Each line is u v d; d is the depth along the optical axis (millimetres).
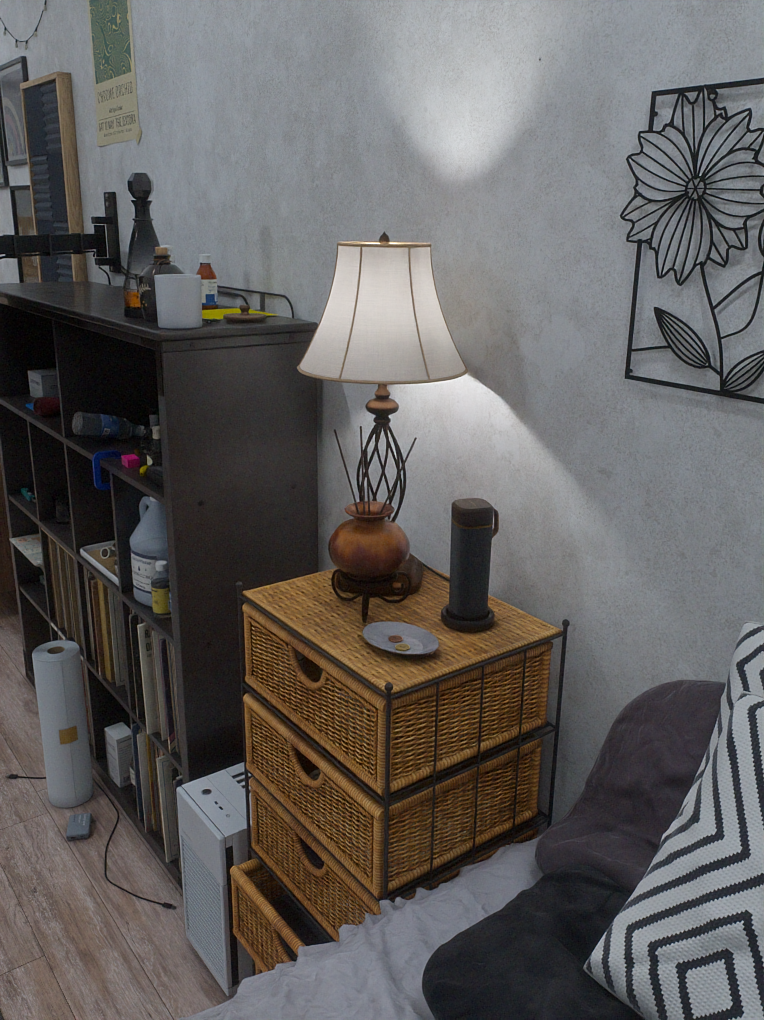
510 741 1590
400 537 1583
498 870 1439
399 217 1825
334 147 1963
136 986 2100
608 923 1191
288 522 2188
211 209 2471
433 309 1586
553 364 1557
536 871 1434
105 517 2701
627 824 1366
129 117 2797
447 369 1576
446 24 1625
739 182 1227
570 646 1641
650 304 1376
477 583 1553
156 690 2359
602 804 1408
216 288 2317
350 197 1947
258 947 1838
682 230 1310
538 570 1675
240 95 2244
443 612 1596
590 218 1440
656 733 1364
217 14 2267
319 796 1598
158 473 2114
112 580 2461
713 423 1324
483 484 1758
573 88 1423
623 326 1424
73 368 2531
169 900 2365
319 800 1601
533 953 1137
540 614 1691
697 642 1413
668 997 1007
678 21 1259
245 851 1960
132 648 2391
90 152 3114
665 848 1095
